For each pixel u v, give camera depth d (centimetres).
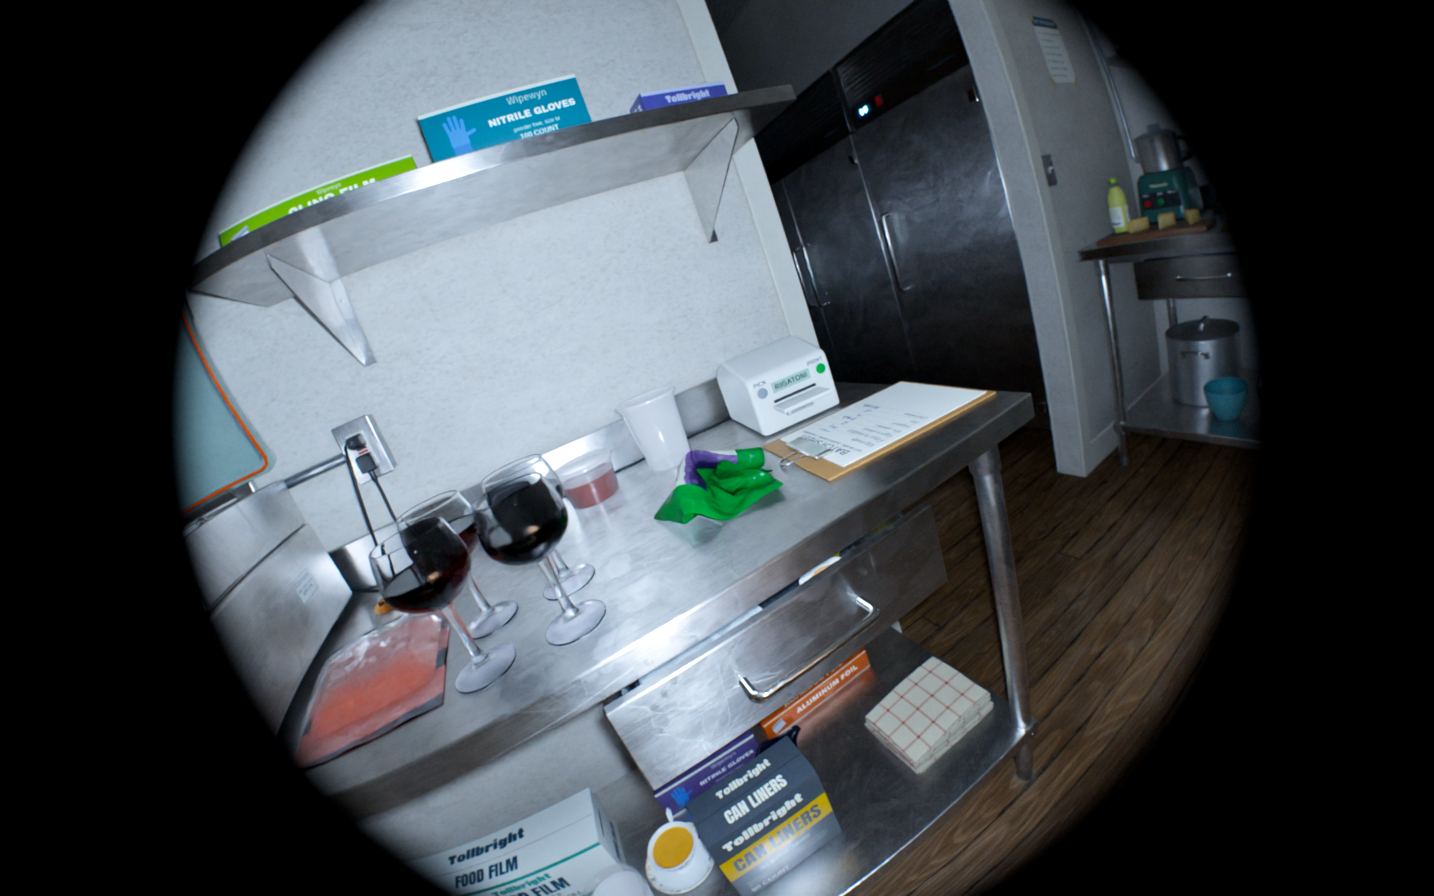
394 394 86.8
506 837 85.2
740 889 72.6
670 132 77.3
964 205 189.4
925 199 204.7
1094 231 173.5
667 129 75.4
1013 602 77.1
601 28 94.2
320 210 55.5
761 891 74.3
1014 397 67.0
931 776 84.6
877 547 59.8
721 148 87.9
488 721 40.8
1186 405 164.4
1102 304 162.6
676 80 102.1
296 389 79.6
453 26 82.5
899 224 223.7
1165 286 138.4
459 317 90.2
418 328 87.4
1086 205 169.9
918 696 98.1
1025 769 89.3
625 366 104.4
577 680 43.5
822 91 234.9
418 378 88.3
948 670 101.1
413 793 37.9
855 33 276.4
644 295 104.5
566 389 99.9
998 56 143.5
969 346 218.2
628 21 96.2
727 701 53.1
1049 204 157.3
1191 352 152.1
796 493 63.5
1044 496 183.1
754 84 380.0
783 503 62.1
